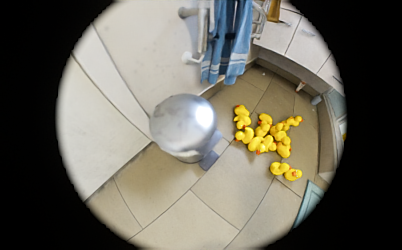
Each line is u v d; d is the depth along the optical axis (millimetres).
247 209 286
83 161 191
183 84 400
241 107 529
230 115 572
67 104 111
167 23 188
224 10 162
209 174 386
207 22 174
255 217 260
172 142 195
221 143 471
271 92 720
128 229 210
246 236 214
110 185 314
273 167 344
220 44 242
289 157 403
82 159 186
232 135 496
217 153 442
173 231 236
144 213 269
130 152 376
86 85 134
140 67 220
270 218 246
